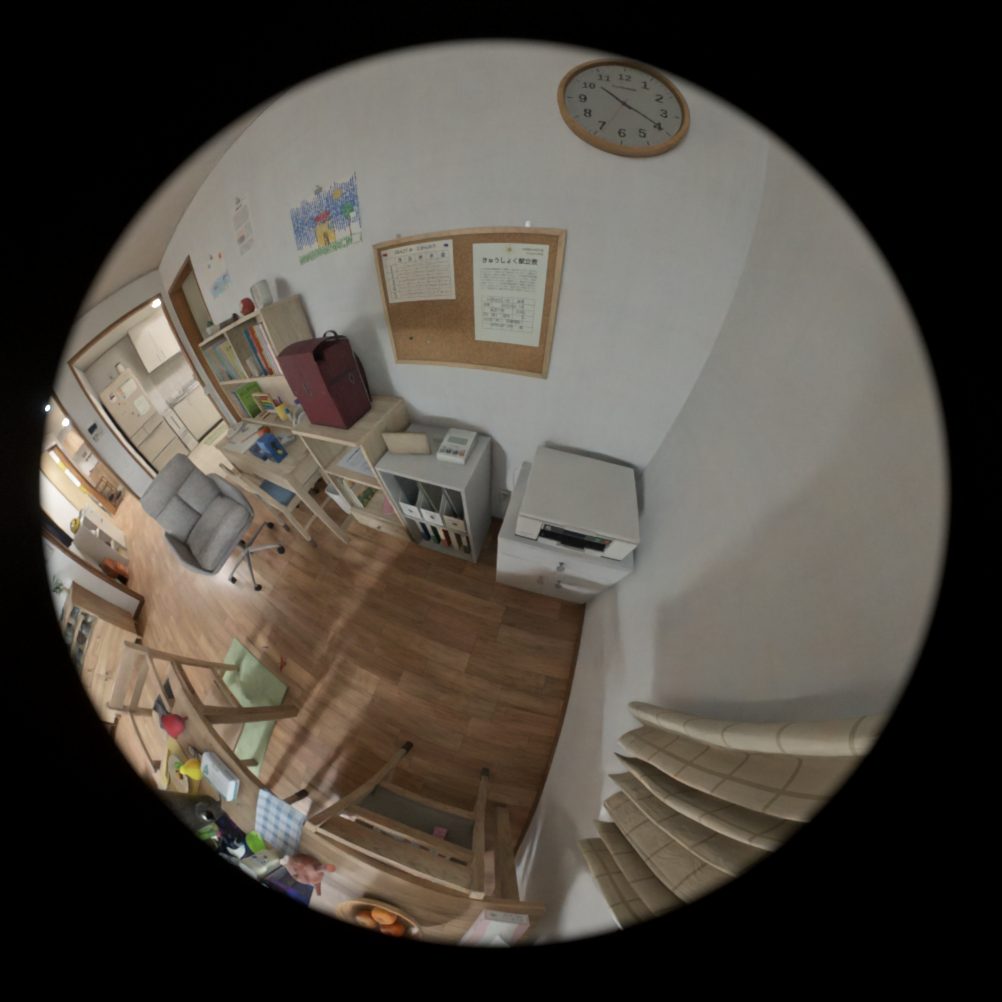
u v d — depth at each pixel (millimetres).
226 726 427
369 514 1368
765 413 301
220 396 1503
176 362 1670
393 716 860
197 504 884
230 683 730
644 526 807
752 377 334
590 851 127
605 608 939
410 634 1146
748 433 353
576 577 934
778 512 255
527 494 770
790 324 196
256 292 538
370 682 958
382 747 744
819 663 96
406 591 1300
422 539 1506
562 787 509
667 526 646
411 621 1191
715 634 322
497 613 1241
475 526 1168
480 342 718
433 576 1367
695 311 436
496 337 689
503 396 875
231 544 935
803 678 109
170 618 816
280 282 612
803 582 173
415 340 764
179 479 754
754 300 278
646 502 838
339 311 721
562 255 446
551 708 918
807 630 138
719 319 417
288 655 963
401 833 219
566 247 437
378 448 924
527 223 405
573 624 1197
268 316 576
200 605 987
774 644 185
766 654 191
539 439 984
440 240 475
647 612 609
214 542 831
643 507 855
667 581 563
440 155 266
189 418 2044
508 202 370
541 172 285
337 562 1382
